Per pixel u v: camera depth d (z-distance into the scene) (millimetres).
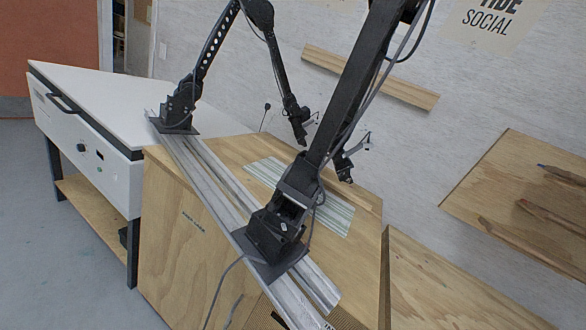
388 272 722
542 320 819
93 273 1008
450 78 805
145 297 932
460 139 837
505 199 802
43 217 1139
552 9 645
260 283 375
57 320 822
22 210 1126
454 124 834
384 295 654
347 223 684
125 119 774
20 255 953
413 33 824
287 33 1064
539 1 653
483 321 679
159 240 726
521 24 683
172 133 673
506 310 783
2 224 1031
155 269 803
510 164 770
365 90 468
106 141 712
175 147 612
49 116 901
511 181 780
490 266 893
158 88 1257
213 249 581
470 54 762
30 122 1754
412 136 914
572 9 627
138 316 935
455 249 942
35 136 1638
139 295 1006
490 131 787
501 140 766
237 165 742
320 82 1046
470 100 793
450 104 825
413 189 964
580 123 676
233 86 1308
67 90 792
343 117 302
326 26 969
